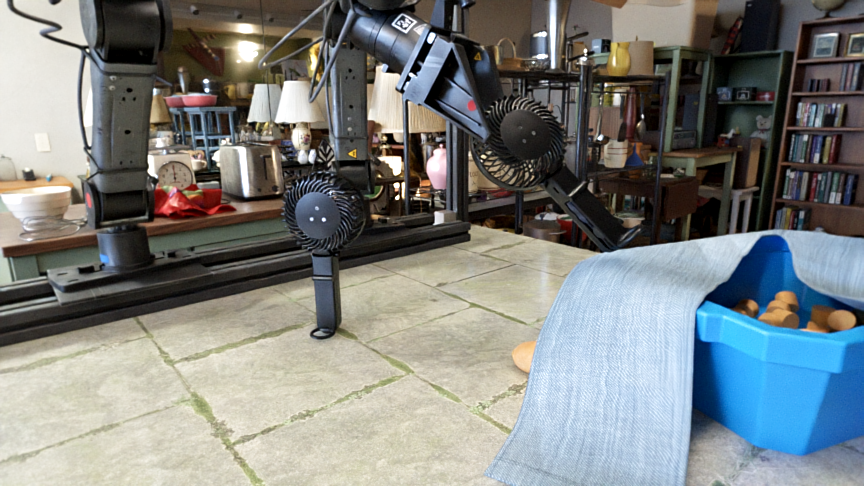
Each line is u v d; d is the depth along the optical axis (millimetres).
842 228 4229
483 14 5625
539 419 465
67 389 546
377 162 1001
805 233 680
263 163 1893
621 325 475
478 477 408
